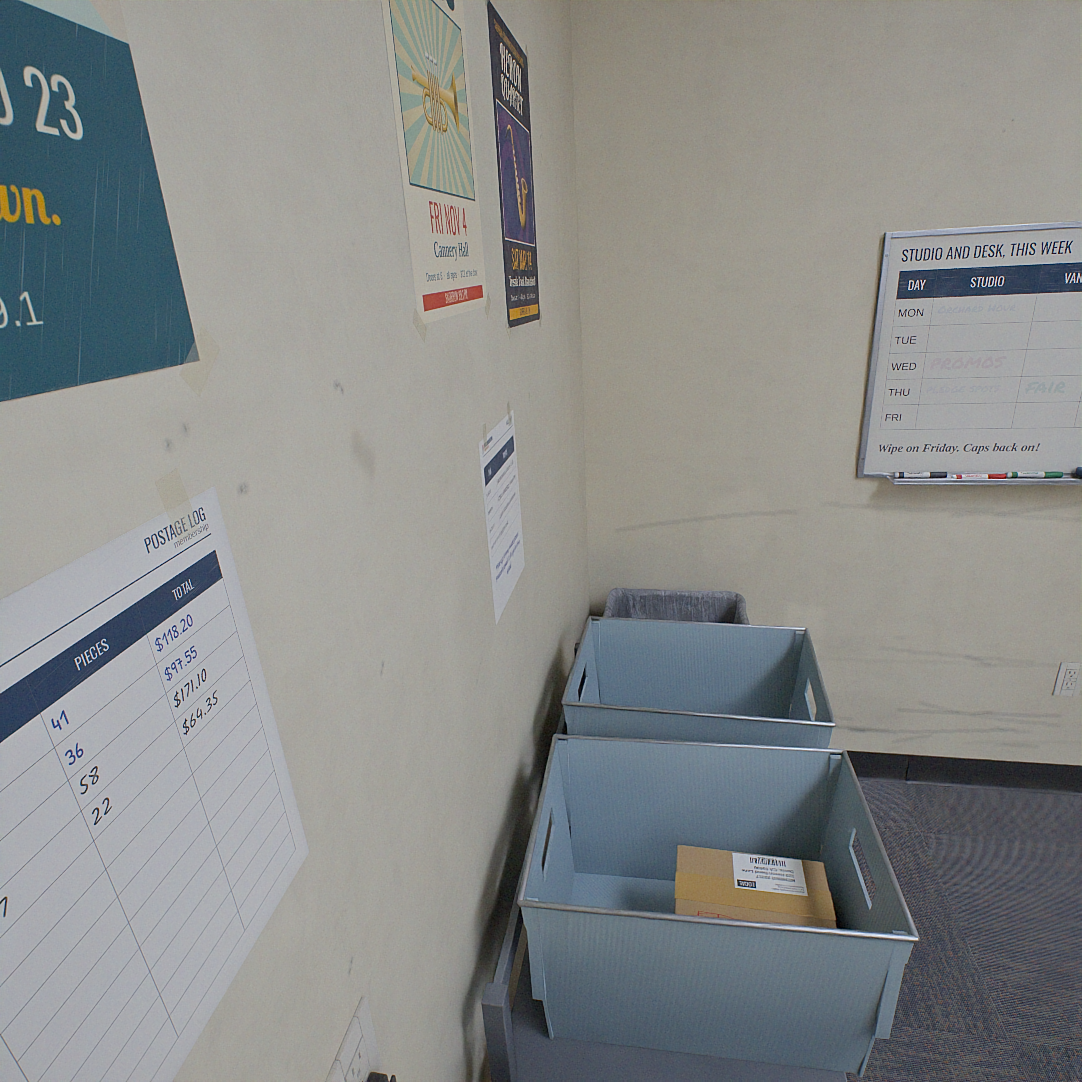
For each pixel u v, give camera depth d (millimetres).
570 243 1692
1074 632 1963
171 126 347
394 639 643
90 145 298
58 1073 288
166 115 343
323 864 515
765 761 1091
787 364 1839
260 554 430
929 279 1694
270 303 436
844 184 1663
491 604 993
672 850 1169
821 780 1085
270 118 432
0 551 262
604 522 2102
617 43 1642
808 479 1942
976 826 2049
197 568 372
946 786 2209
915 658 2081
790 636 1435
